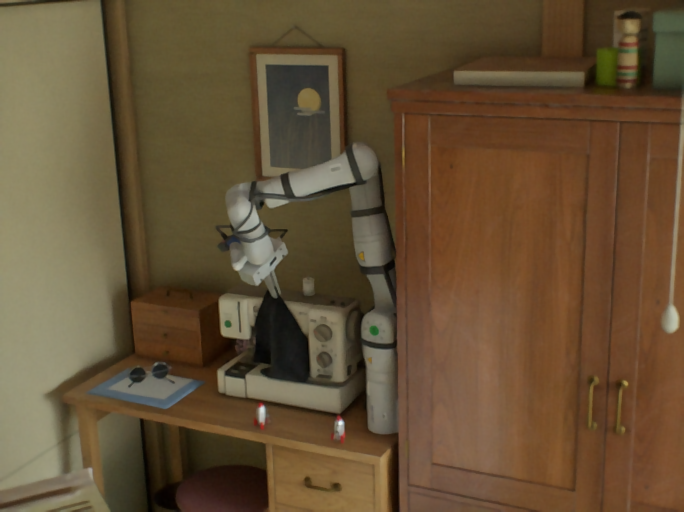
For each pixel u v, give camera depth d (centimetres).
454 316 233.9
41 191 286.2
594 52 250.8
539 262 221.3
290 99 290.6
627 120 203.8
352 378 274.3
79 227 302.6
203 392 287.4
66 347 302.3
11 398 283.0
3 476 283.1
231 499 285.9
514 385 232.0
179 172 315.5
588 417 222.2
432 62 269.8
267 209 305.0
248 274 257.2
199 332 301.6
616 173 208.3
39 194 285.5
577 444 228.4
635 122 204.0
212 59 299.3
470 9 261.5
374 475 251.3
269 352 281.0
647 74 234.9
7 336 279.3
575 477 231.5
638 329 215.1
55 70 286.7
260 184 246.5
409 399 244.5
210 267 320.1
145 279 330.9
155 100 312.1
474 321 232.0
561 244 218.1
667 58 206.1
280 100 292.1
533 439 233.5
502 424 236.0
